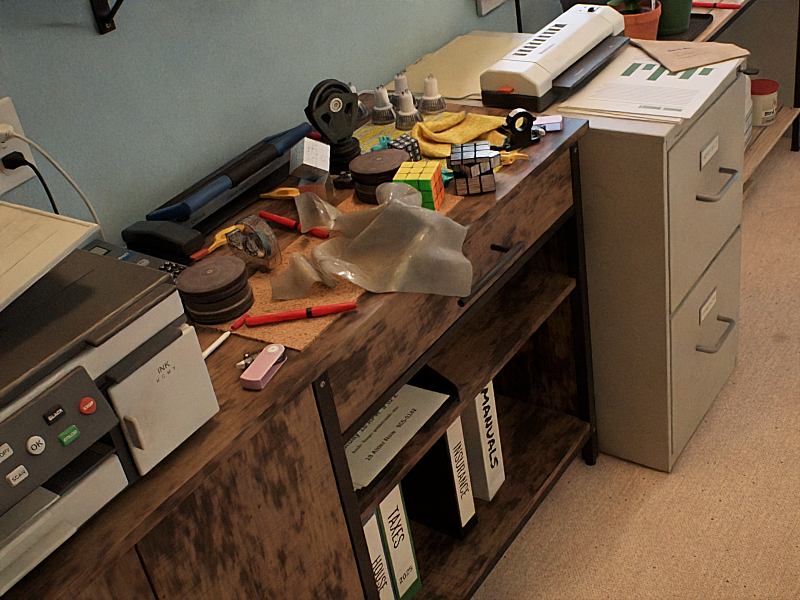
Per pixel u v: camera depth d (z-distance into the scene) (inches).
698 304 75.82
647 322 72.03
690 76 70.10
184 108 62.60
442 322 57.21
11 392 35.67
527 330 66.97
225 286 49.90
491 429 70.63
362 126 69.43
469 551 68.89
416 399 61.49
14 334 38.50
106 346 38.74
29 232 40.62
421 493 69.68
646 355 73.65
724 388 86.14
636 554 72.49
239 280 50.56
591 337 75.72
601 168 67.47
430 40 82.41
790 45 116.99
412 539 70.55
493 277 57.43
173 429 42.11
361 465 57.21
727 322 79.93
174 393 41.74
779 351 89.21
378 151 60.76
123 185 59.95
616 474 79.45
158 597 42.84
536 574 72.27
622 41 74.54
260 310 51.36
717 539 72.57
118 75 58.09
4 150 52.91
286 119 70.32
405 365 54.95
